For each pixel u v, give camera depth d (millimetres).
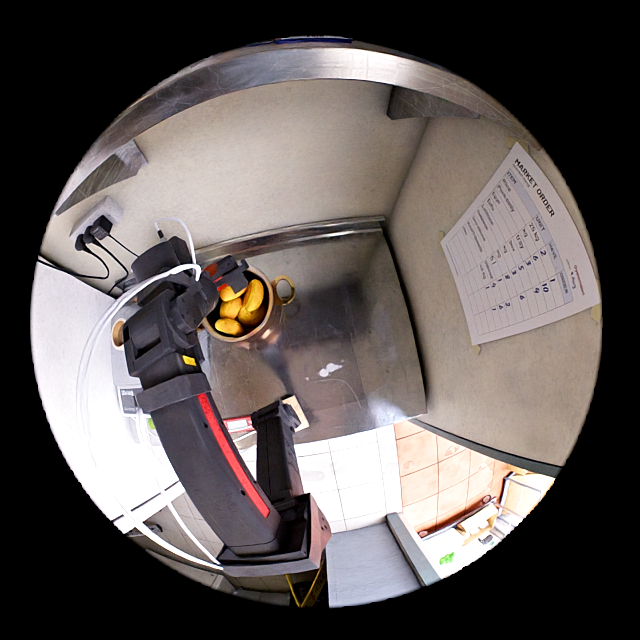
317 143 338
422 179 388
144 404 140
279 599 710
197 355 204
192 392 155
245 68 52
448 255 386
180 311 181
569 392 121
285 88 200
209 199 420
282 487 222
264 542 108
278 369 569
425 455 1268
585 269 87
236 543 106
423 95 153
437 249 424
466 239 317
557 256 132
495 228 238
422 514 1145
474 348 352
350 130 311
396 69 57
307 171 411
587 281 88
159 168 279
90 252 322
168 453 133
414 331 624
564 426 116
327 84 200
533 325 199
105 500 231
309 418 544
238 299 552
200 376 180
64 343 308
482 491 1144
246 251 638
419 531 1097
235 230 560
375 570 605
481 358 336
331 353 578
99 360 467
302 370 569
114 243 409
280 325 593
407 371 567
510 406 250
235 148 308
